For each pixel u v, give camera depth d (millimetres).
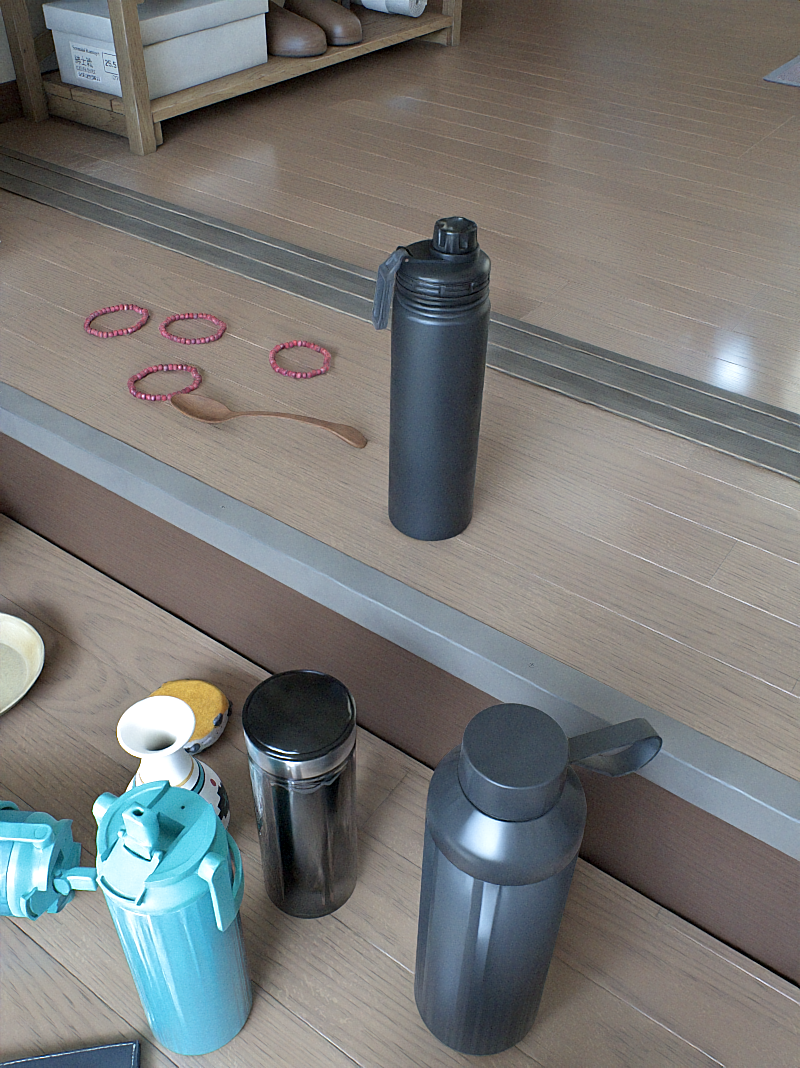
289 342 1053
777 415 968
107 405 960
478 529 825
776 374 1038
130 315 1106
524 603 757
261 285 1172
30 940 708
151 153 1519
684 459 912
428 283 661
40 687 893
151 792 556
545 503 855
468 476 779
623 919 732
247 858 764
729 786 629
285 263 1212
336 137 1598
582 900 743
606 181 1472
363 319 1105
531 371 1023
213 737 826
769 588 777
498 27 2214
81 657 923
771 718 674
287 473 880
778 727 668
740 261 1259
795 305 1165
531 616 746
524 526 830
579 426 951
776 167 1537
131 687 896
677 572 789
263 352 1048
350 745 624
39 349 1042
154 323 1092
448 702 774
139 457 892
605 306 1151
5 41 1565
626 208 1390
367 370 1024
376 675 816
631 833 724
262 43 1692
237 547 829
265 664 920
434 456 749
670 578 783
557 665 706
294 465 890
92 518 972
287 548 799
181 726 682
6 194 1375
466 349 694
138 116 1470
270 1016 671
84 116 1585
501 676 708
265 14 1742
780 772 639
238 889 563
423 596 758
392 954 707
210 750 843
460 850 503
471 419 741
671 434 944
